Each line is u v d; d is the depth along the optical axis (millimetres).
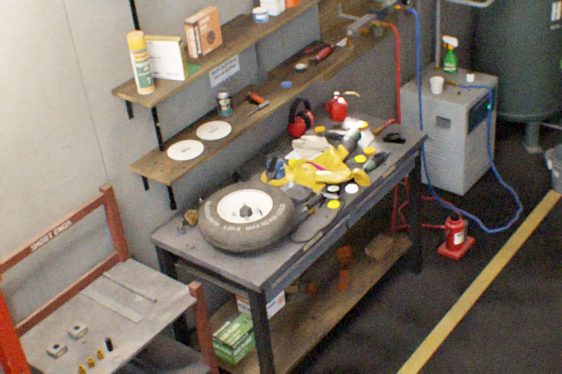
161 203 3796
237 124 3749
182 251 3638
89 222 3481
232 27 3732
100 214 3517
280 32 4117
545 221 4962
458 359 4167
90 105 3303
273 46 4106
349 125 4335
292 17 3788
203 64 3466
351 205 3812
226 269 3508
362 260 4491
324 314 4188
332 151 4024
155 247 3783
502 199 5173
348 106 4810
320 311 4208
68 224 3311
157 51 3328
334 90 4647
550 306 4398
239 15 3830
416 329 4359
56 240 3367
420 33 4908
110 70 3331
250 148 4198
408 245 4559
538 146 5577
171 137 3715
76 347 3224
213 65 3464
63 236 3391
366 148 4119
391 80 5112
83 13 3146
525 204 5111
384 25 4326
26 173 3154
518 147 5612
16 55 2970
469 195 5239
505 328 4303
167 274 3837
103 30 3245
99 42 3247
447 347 4238
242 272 3483
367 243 4601
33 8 2969
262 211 3632
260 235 3460
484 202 5167
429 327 4362
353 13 4536
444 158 5127
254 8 3872
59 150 3246
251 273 3472
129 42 3196
